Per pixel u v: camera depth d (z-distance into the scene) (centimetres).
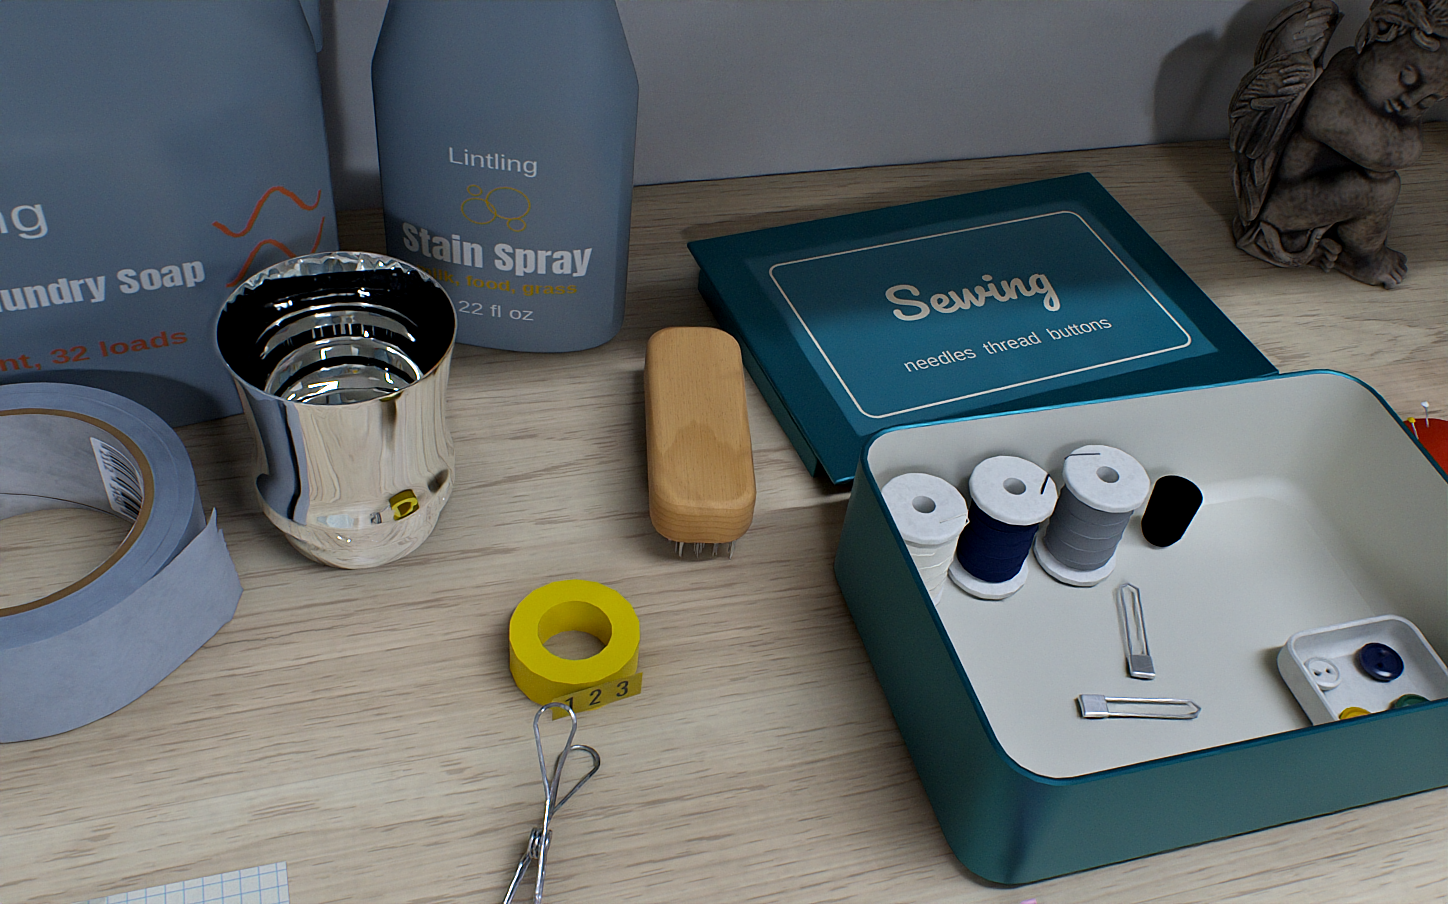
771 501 53.0
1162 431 51.8
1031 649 49.2
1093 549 50.1
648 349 53.3
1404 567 51.1
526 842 42.4
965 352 57.9
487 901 41.0
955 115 68.5
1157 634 50.3
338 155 60.7
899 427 47.5
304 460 44.3
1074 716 47.5
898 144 68.8
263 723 44.3
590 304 55.8
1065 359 58.3
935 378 56.6
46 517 48.9
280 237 48.7
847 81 65.3
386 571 48.8
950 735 41.9
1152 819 41.9
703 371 52.5
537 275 54.2
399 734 44.5
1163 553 53.0
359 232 61.3
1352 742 41.9
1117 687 48.5
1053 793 38.9
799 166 68.1
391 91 49.6
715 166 66.7
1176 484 52.5
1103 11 66.6
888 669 46.2
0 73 41.0
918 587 42.8
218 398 52.0
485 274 54.2
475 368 56.2
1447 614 49.4
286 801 42.5
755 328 57.6
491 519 51.0
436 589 48.5
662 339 53.5
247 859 41.1
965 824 41.9
